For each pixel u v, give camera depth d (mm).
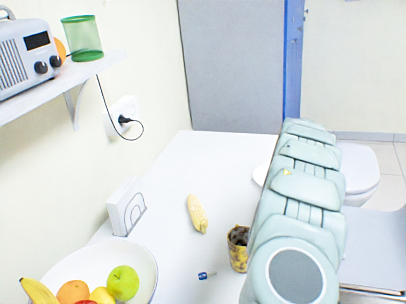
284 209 448
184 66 1816
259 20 1589
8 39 642
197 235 1084
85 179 1095
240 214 1151
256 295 371
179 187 1320
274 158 526
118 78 1238
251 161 1436
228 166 1418
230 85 1773
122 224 1090
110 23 1176
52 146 954
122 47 1252
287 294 366
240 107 1813
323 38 2707
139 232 1122
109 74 1185
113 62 919
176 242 1066
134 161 1377
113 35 1196
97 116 1134
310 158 536
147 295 852
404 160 2663
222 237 1066
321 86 2877
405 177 2477
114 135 1178
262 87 1729
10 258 851
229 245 916
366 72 2731
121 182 1296
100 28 1126
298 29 2077
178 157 1522
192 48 1742
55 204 979
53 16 934
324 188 481
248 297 399
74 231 1062
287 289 369
